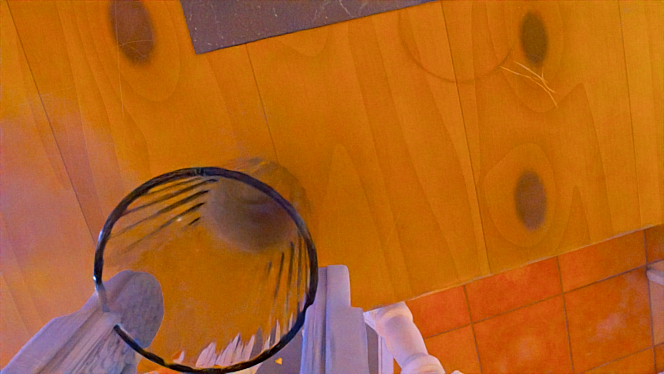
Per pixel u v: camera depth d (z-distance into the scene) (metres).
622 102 0.212
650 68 0.211
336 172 0.199
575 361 1.153
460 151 0.205
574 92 0.208
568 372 1.156
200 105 0.185
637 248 1.113
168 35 0.178
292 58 0.187
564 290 1.105
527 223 0.217
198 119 0.186
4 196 0.181
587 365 1.162
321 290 0.105
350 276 0.210
